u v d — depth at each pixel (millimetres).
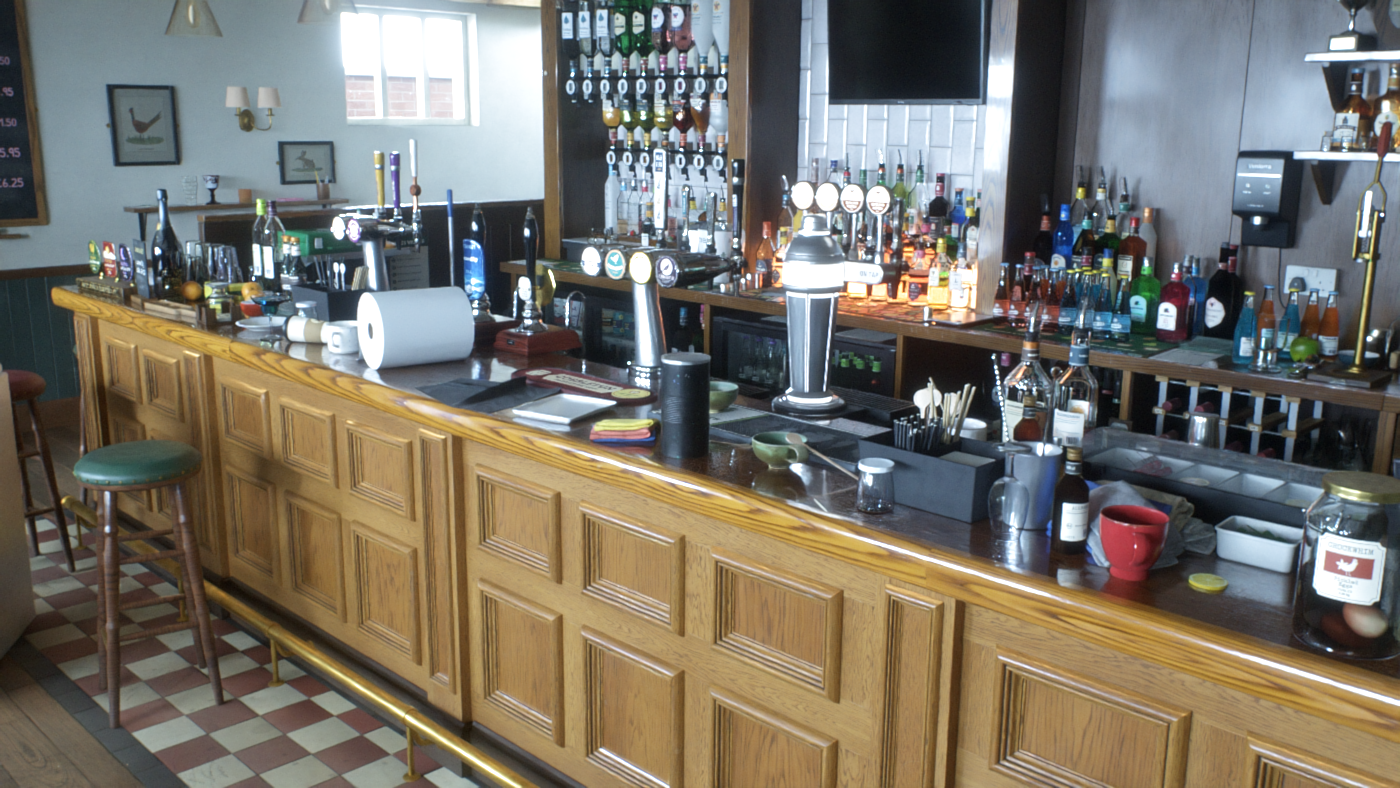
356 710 3578
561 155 5857
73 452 6239
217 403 4074
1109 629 1752
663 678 2654
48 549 4863
